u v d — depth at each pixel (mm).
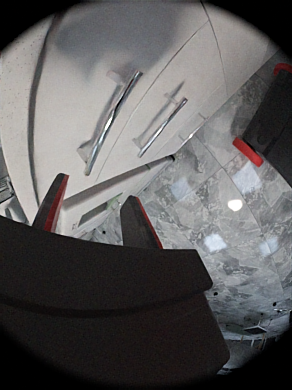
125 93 110
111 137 238
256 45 128
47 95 86
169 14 54
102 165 310
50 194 60
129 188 697
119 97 113
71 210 362
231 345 700
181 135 552
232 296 1033
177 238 1198
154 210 1232
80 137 178
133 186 726
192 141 804
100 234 2180
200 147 789
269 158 437
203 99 338
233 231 843
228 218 839
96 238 2382
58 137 145
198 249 1100
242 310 995
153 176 915
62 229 459
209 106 432
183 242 1174
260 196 647
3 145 72
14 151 88
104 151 263
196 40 105
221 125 653
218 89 325
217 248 976
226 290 1059
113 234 1887
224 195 806
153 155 536
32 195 162
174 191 1034
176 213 1101
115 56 93
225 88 346
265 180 597
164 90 202
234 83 342
